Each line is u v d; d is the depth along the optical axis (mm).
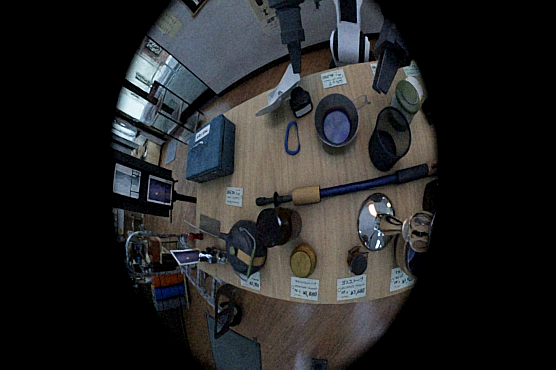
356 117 305
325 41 1150
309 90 418
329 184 349
